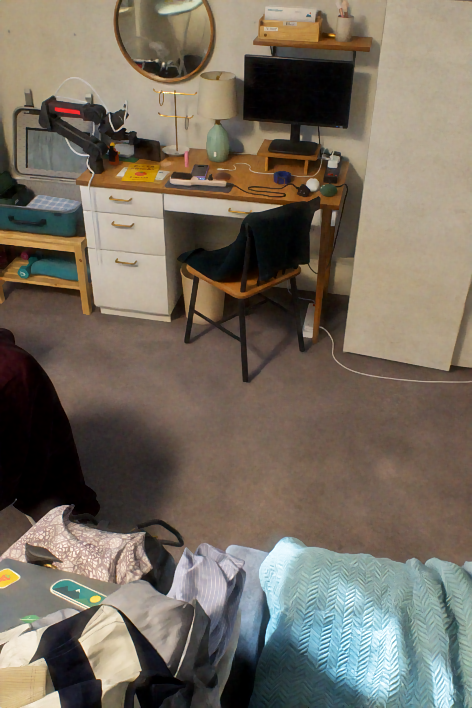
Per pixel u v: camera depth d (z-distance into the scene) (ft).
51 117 10.350
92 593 4.230
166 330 11.623
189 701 3.132
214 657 4.099
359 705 4.716
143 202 10.465
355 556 5.781
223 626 4.145
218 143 10.894
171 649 3.095
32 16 11.044
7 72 11.658
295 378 10.597
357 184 11.473
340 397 10.238
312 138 11.200
